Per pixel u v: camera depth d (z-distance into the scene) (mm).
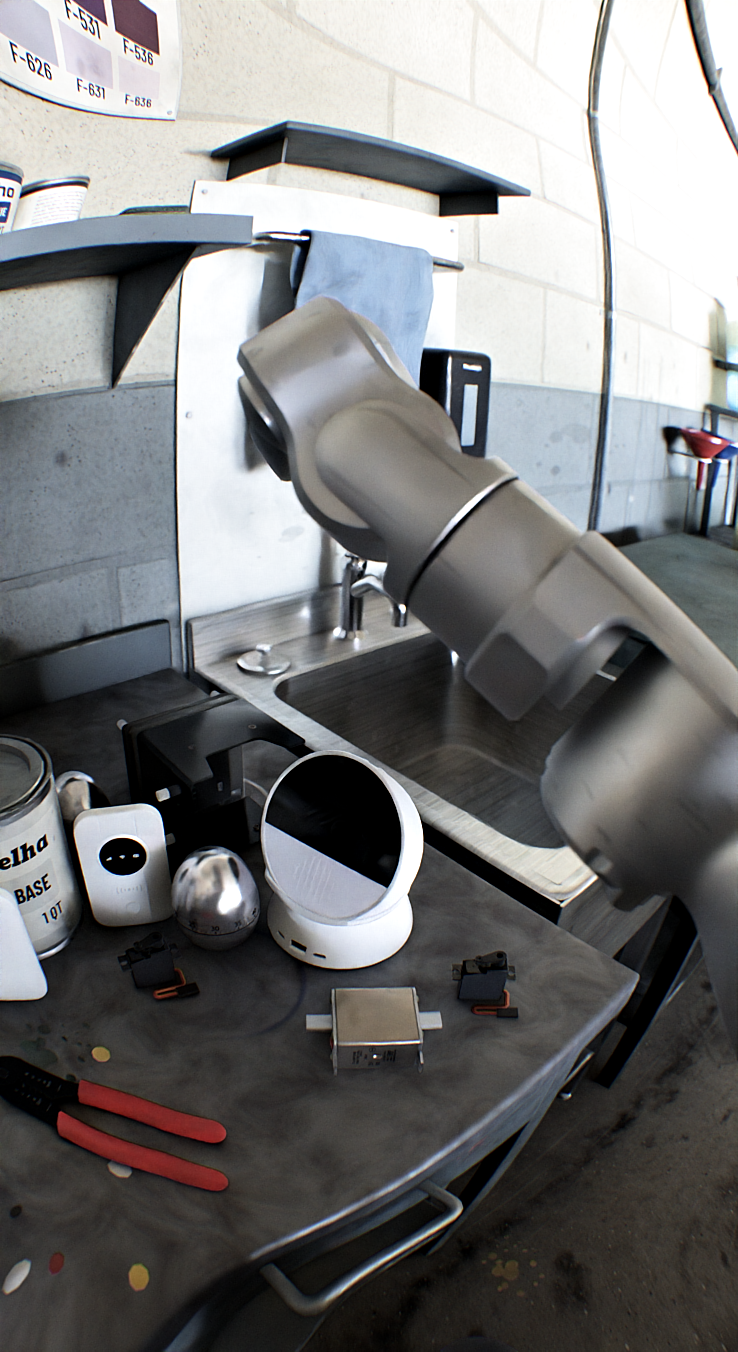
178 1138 311
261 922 489
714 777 179
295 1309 258
